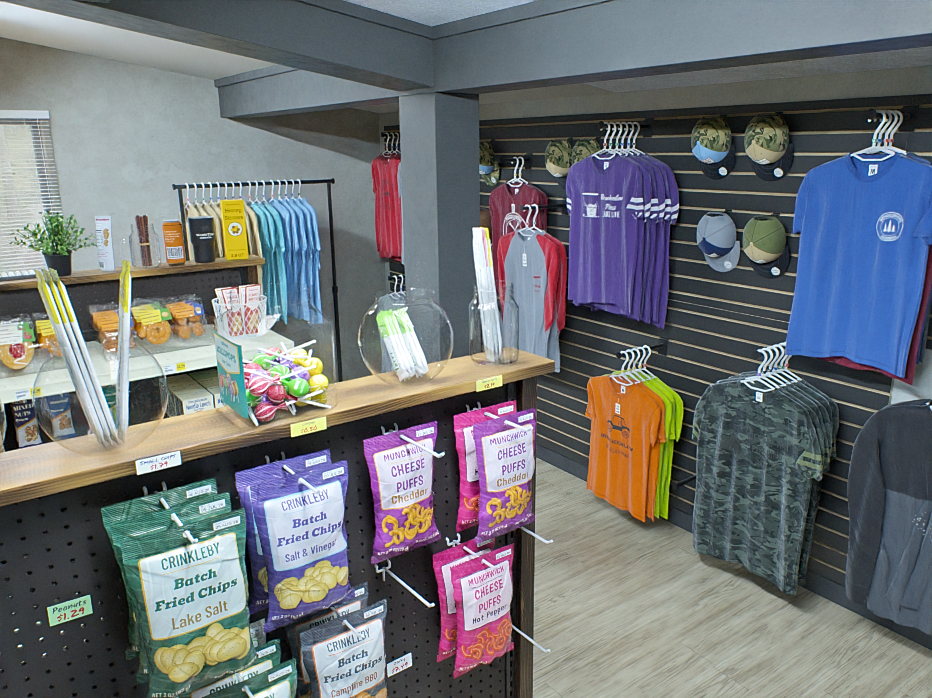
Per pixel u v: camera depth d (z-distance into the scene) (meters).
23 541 0.953
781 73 2.743
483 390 1.363
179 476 1.057
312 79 3.509
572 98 3.711
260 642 1.146
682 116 3.195
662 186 3.119
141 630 0.909
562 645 2.755
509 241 3.842
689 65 1.906
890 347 2.434
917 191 2.276
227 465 1.097
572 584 3.138
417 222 2.965
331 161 5.123
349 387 1.254
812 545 3.015
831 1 1.530
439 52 2.657
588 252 3.384
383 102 3.297
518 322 3.894
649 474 3.360
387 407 1.192
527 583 1.516
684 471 3.497
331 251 4.897
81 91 4.155
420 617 1.388
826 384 2.852
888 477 2.450
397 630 1.361
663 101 3.270
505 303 3.969
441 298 2.936
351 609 1.228
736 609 2.958
